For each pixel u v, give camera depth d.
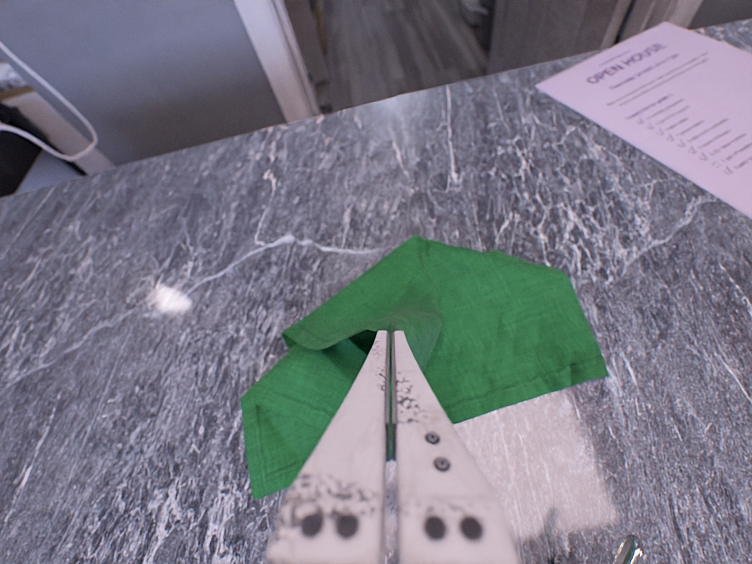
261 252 0.319
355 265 0.293
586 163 0.309
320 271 0.296
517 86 0.384
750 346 0.210
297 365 0.240
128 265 0.340
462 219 0.300
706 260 0.244
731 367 0.206
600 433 0.201
